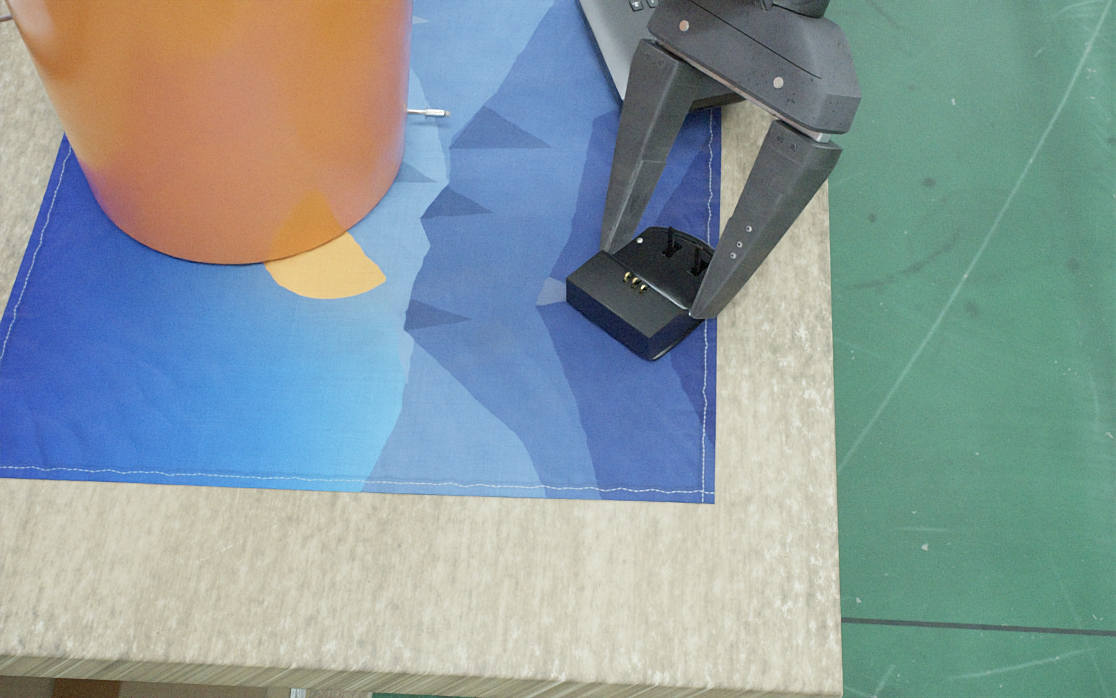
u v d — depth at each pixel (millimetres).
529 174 1192
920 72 2410
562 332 1114
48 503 1048
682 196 1177
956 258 2219
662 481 1048
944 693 1875
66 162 1206
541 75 1246
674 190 1181
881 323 2162
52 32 1013
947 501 2013
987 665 1893
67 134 1120
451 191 1184
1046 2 2484
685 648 985
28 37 1045
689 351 1103
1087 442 2056
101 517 1042
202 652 989
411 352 1107
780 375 1092
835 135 2345
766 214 1055
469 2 1291
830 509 1036
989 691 1875
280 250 1138
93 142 1086
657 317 1086
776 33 1038
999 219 2255
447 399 1085
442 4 1290
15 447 1071
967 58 2423
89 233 1168
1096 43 2435
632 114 1112
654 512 1037
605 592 1006
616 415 1076
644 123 1107
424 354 1106
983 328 2155
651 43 1106
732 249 1071
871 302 2181
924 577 1956
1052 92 2383
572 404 1081
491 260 1149
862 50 2436
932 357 2131
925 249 2229
